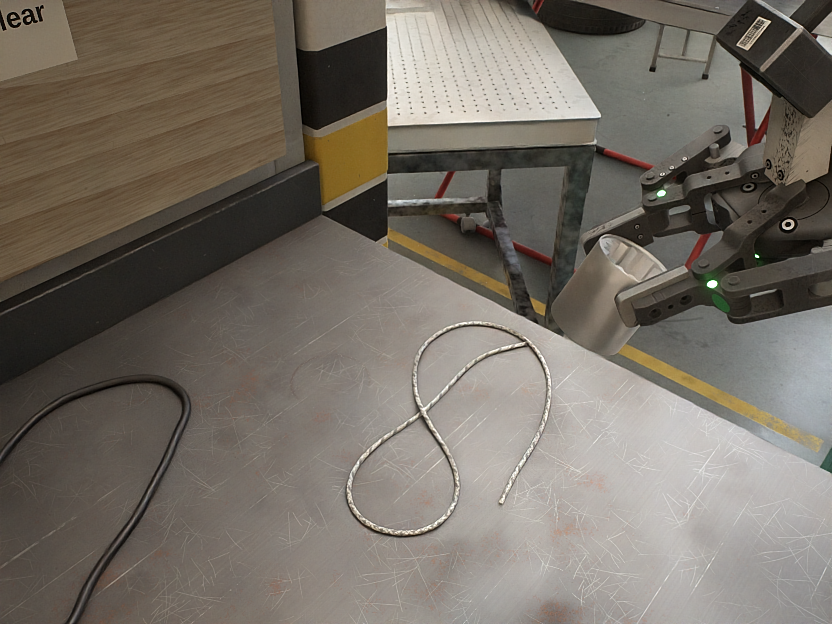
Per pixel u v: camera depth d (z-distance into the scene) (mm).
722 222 397
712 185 391
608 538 560
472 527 565
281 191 841
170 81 668
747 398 1952
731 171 391
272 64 749
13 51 556
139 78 644
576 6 4090
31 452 614
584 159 1433
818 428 1874
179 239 759
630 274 383
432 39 1710
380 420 649
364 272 821
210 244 794
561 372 701
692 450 629
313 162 870
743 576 537
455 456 619
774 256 373
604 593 525
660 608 517
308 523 565
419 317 761
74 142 624
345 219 965
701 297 368
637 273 414
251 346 722
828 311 2248
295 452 619
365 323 752
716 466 616
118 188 674
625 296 372
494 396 675
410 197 2733
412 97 1454
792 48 306
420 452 622
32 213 622
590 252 400
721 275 361
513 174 2884
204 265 800
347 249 855
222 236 802
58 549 544
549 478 603
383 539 556
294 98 826
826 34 1469
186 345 721
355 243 865
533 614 511
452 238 2524
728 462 620
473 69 1564
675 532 565
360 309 770
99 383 669
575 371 702
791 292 343
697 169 425
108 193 669
